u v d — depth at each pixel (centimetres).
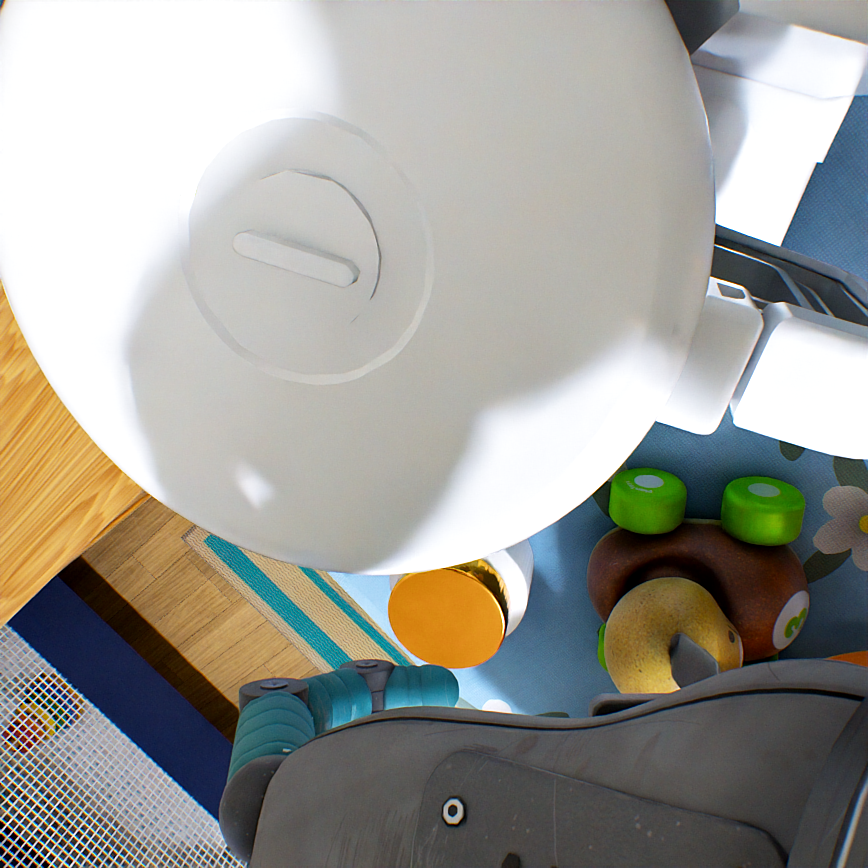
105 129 13.5
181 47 12.6
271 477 15.5
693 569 31.1
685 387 13.6
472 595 31.8
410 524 15.2
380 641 155.2
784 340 13.6
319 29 12.1
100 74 13.1
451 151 12.3
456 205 12.6
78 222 14.3
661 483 31.7
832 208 27.9
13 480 102.8
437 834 8.9
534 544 35.9
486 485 14.5
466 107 12.0
